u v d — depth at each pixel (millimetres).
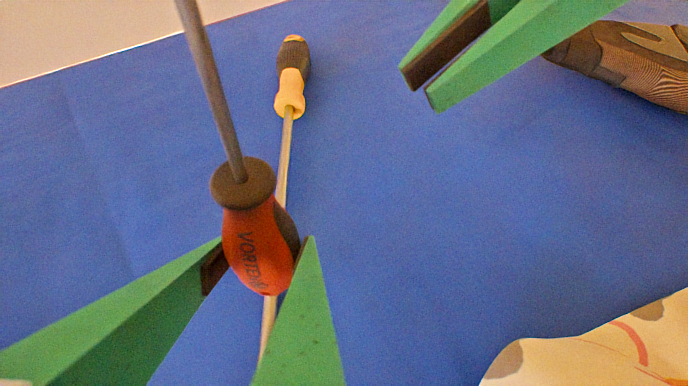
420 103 324
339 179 266
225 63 375
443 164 274
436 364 182
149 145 294
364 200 253
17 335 196
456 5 105
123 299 83
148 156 286
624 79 291
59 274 219
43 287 214
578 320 196
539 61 367
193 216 246
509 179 263
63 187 266
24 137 303
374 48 390
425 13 443
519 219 240
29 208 253
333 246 229
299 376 59
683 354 174
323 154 284
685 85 277
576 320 196
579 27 101
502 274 214
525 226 236
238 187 94
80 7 352
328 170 272
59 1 340
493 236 231
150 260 224
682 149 280
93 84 354
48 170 277
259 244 108
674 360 174
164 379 180
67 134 305
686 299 195
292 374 60
